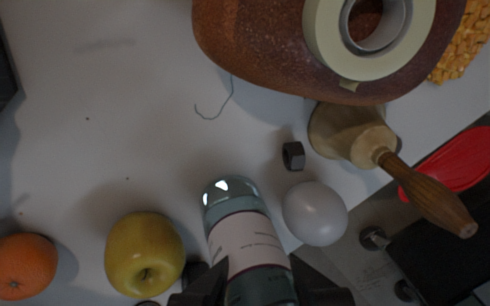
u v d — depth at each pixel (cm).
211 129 32.3
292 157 32.6
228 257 26.4
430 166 92.6
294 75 19.0
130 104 29.5
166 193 34.8
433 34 18.8
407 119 36.7
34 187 31.4
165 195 34.9
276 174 36.6
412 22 15.7
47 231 34.1
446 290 161.9
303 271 22.1
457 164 93.6
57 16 25.1
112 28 26.3
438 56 20.5
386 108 35.4
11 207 31.9
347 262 167.1
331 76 19.0
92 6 25.3
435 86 35.4
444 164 92.9
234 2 17.1
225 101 31.2
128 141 31.1
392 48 16.1
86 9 25.3
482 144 91.2
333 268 167.1
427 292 124.1
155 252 30.6
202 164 34.0
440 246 143.4
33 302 38.3
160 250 30.9
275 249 26.8
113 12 25.8
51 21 25.2
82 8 25.2
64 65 26.8
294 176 37.3
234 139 33.4
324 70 18.6
